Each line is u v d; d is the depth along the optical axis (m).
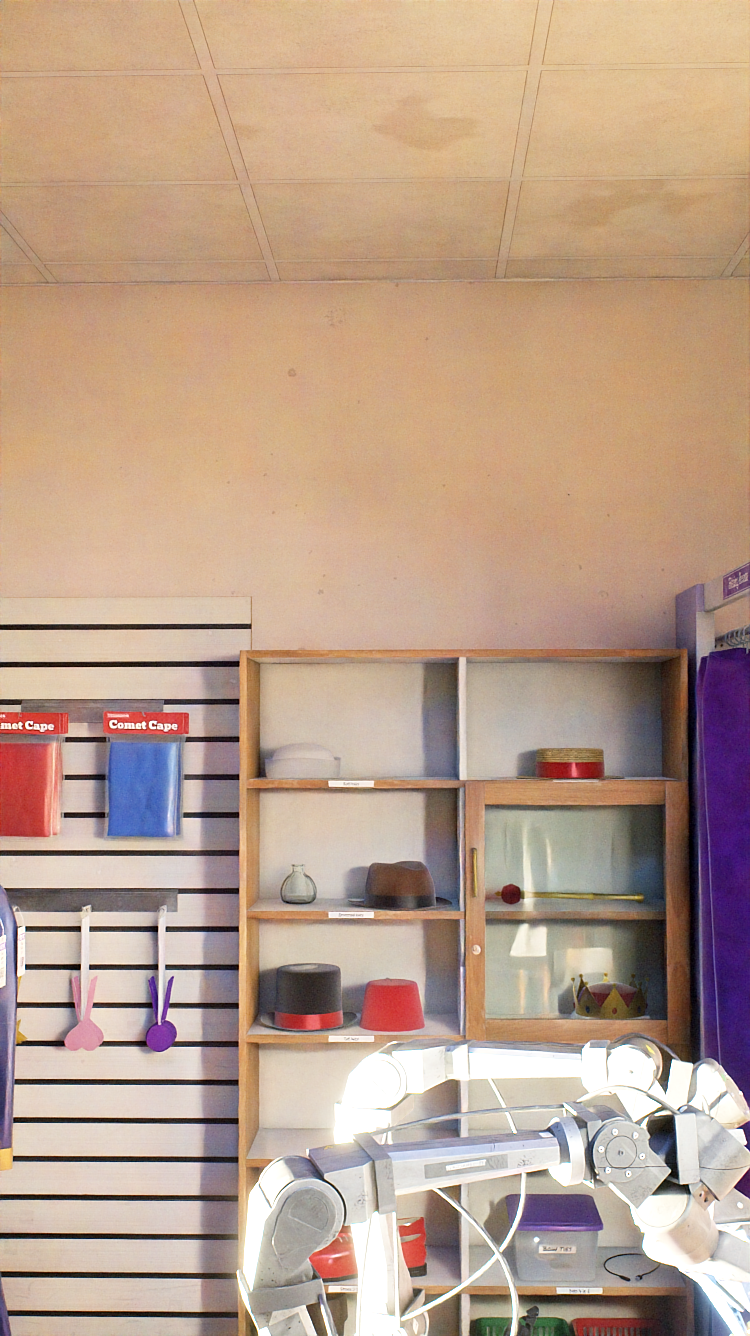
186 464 4.416
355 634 4.383
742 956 3.733
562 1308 4.280
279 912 4.026
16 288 4.451
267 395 4.419
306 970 4.116
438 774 4.352
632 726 4.344
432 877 4.340
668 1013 3.970
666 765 4.260
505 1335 3.860
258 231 3.988
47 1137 4.325
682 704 4.022
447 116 3.253
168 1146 4.315
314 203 3.780
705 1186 1.409
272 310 4.429
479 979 3.986
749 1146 3.707
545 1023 3.976
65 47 2.926
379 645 4.380
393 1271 1.812
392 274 4.358
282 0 2.741
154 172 3.572
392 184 3.651
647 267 4.297
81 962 4.238
